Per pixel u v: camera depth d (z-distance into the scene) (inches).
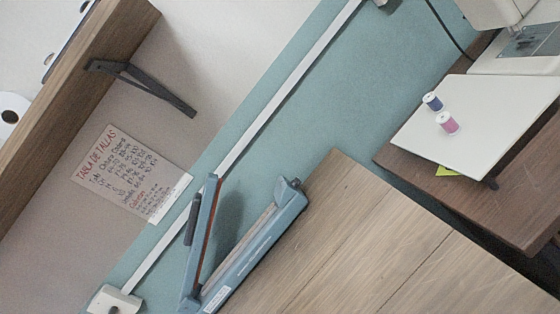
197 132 28.16
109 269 30.51
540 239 16.18
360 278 17.82
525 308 10.88
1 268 28.16
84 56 16.93
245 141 28.86
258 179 30.97
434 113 24.82
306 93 29.25
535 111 17.64
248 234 28.80
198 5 24.96
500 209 18.42
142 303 32.55
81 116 23.67
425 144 23.45
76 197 27.63
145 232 30.12
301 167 31.60
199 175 29.49
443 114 21.39
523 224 16.90
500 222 17.96
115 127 26.37
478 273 12.84
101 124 26.18
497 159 17.84
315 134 30.78
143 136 27.23
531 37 21.30
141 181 28.32
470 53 30.04
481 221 18.91
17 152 17.58
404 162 28.08
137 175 28.06
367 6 27.93
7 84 23.80
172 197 29.45
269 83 28.19
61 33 23.53
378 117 31.72
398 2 28.43
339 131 31.25
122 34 19.77
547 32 20.44
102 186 27.69
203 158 29.05
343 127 31.21
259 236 27.66
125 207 28.76
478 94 22.15
